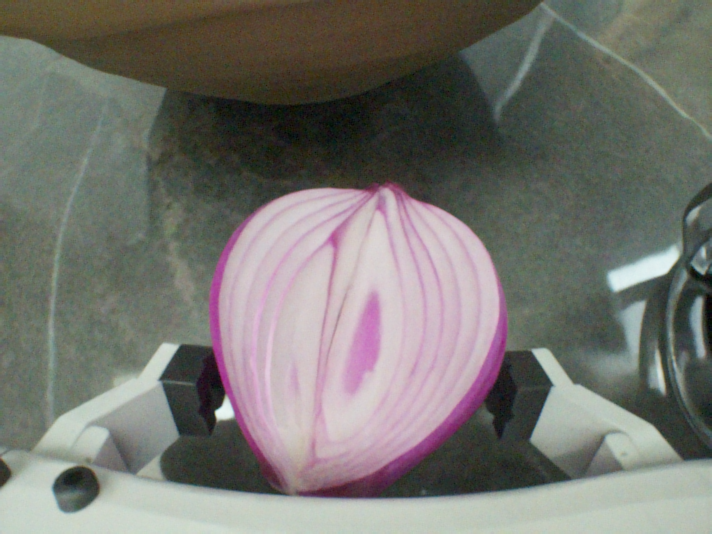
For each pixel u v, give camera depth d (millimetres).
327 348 84
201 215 143
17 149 162
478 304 72
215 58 78
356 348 81
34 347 124
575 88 169
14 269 136
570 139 156
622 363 121
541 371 81
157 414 75
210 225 142
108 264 137
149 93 169
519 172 149
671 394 116
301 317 81
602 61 179
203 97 166
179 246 139
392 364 75
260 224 78
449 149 153
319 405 80
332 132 157
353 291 90
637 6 204
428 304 78
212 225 142
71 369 122
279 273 78
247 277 74
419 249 87
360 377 78
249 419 70
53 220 145
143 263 137
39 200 149
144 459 73
